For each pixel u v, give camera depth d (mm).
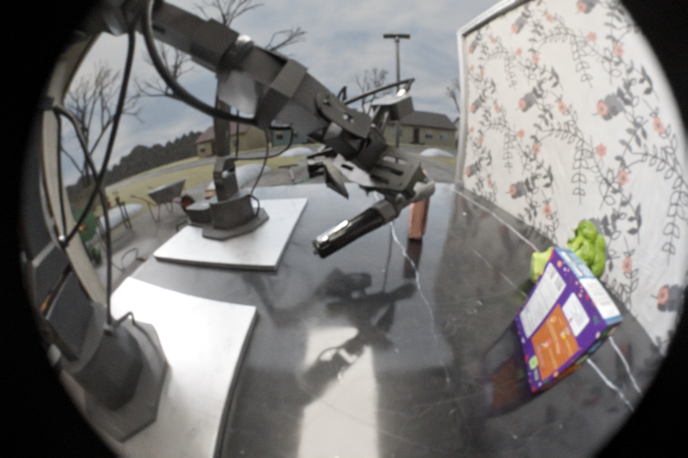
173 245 357
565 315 102
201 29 65
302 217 558
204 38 71
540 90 337
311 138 212
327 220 539
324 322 237
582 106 206
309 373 166
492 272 311
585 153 240
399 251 397
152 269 278
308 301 271
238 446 66
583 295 85
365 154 228
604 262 128
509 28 330
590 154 224
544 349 113
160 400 64
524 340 158
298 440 91
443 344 195
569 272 115
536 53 283
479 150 746
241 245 383
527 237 419
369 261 367
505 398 104
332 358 187
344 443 93
